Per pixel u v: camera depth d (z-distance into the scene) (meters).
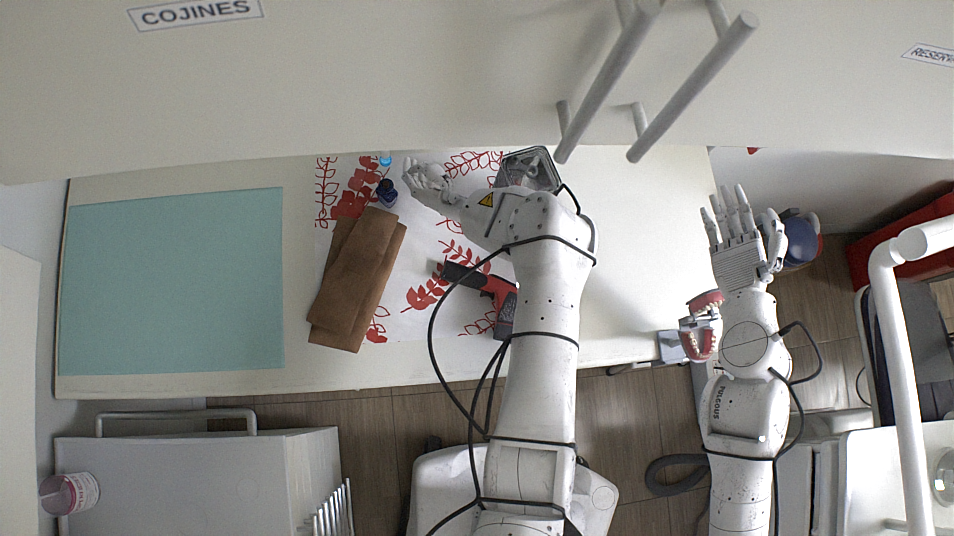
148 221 0.920
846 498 0.936
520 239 0.680
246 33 0.273
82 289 0.869
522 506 0.561
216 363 0.879
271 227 0.951
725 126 0.442
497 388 1.789
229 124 0.362
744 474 0.599
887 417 1.303
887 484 0.955
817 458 1.073
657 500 1.764
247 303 0.912
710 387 0.641
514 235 0.690
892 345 0.872
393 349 0.929
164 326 0.880
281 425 1.662
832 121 0.439
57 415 0.832
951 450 0.998
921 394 1.329
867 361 1.429
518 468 0.557
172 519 0.809
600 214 1.046
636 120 0.393
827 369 1.979
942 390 1.345
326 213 0.971
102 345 0.852
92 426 0.954
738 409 0.607
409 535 1.402
